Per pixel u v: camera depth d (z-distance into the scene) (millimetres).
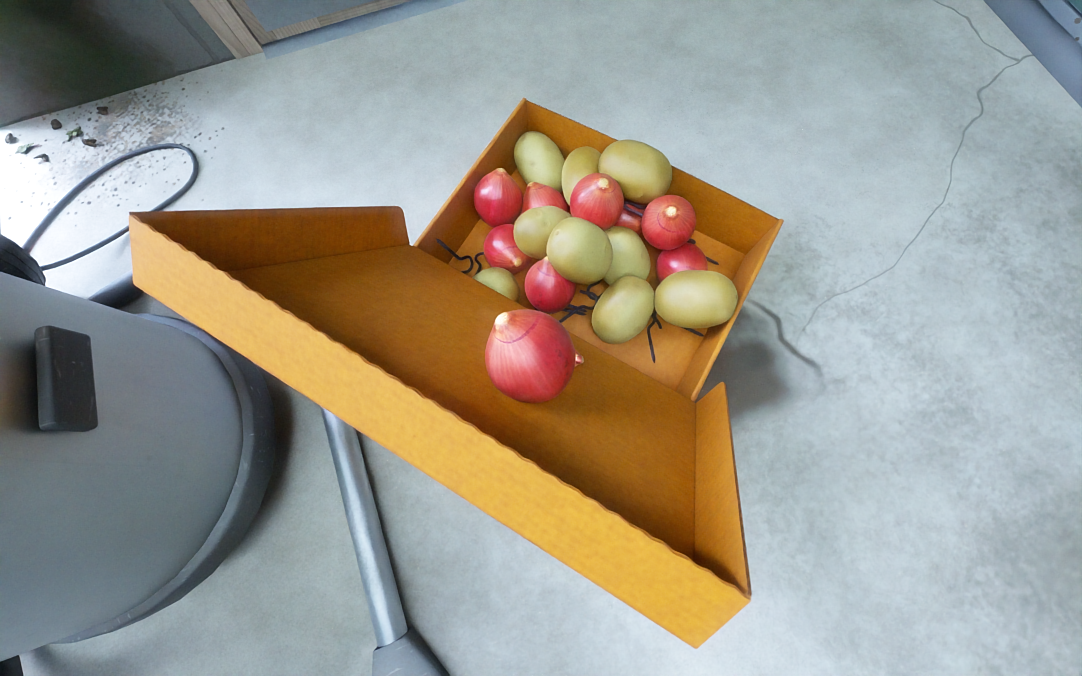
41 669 480
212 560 442
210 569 449
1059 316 585
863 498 523
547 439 298
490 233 559
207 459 411
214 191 652
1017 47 716
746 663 476
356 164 663
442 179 654
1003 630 483
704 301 470
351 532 488
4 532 263
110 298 576
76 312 350
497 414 299
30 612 300
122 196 651
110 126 687
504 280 526
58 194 653
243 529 465
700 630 201
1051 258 609
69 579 313
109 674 479
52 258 623
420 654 460
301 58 723
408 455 229
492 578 502
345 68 716
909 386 560
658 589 201
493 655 480
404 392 214
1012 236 619
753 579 499
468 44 728
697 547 261
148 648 485
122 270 616
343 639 486
